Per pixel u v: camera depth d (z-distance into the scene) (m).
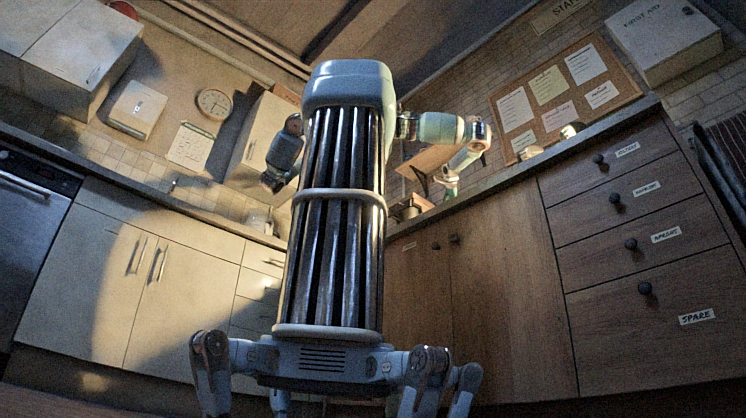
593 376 0.709
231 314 1.446
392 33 3.167
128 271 1.224
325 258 0.743
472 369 0.756
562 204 0.969
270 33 3.222
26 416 0.518
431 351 0.527
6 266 0.934
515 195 1.128
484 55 2.412
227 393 0.541
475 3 2.791
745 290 0.515
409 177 2.499
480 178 2.040
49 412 0.624
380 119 1.020
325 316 0.671
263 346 0.641
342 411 1.452
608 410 0.688
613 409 0.680
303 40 3.290
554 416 0.787
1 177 0.973
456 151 2.223
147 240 1.285
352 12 2.862
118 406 1.043
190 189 2.142
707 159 0.713
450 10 2.887
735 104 0.988
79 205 1.178
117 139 1.912
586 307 0.796
